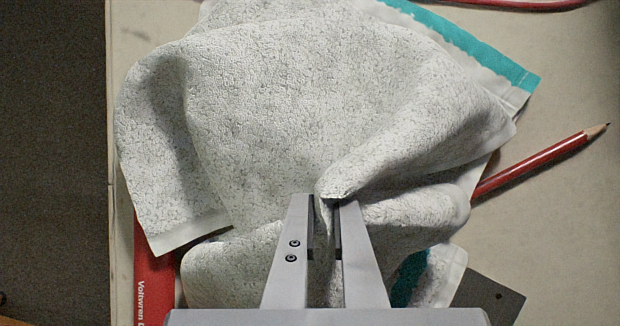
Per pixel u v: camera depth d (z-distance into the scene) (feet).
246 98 0.767
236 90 0.765
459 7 0.968
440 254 0.945
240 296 0.740
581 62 0.972
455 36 0.917
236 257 0.709
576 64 0.972
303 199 0.633
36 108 3.581
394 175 0.873
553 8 0.964
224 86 0.764
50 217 3.602
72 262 3.611
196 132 0.799
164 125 0.883
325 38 0.776
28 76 3.575
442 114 0.694
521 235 0.980
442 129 0.692
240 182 0.817
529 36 0.970
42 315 3.620
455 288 0.951
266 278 0.694
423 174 0.907
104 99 3.582
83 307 3.620
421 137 0.667
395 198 0.707
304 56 0.771
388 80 0.786
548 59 0.972
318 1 0.845
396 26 0.782
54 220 3.603
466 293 0.967
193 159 0.917
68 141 3.589
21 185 3.595
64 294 3.617
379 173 0.638
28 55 3.571
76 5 3.564
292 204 0.623
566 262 0.982
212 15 0.866
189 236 0.914
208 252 0.775
